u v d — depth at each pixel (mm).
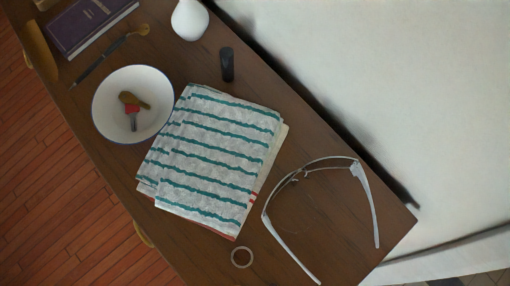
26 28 646
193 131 563
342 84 535
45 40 627
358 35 437
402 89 436
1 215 1293
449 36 326
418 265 670
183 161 547
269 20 576
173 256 526
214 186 537
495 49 290
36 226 1292
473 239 480
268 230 544
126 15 659
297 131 596
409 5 342
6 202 1313
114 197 1349
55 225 1299
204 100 579
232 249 533
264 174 565
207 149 554
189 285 513
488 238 437
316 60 548
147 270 1268
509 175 365
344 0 414
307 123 602
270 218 550
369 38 424
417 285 1282
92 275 1248
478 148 385
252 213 552
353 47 460
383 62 432
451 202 492
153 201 548
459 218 498
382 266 840
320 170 577
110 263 1267
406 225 553
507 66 289
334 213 556
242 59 635
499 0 255
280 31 573
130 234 1308
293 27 537
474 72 327
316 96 619
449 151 433
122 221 1321
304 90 639
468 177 430
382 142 547
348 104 557
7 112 1442
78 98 601
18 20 656
